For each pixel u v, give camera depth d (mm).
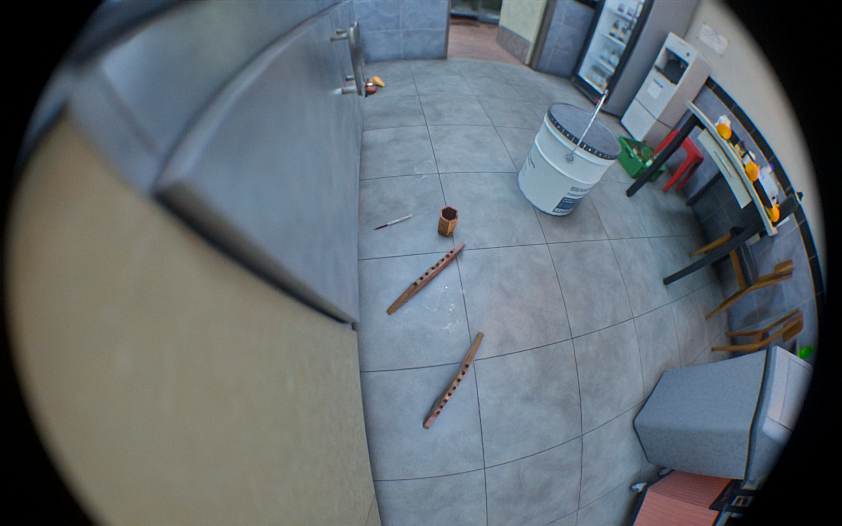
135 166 71
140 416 51
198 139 102
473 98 1307
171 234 106
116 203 55
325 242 373
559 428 614
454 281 827
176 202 105
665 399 492
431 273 767
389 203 954
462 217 927
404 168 1030
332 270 399
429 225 913
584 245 884
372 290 816
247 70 154
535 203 942
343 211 512
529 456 583
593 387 661
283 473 170
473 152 1078
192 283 126
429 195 969
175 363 95
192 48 79
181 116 103
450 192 975
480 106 1265
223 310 160
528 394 673
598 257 863
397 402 676
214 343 141
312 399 302
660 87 760
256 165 172
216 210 126
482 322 772
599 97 1322
